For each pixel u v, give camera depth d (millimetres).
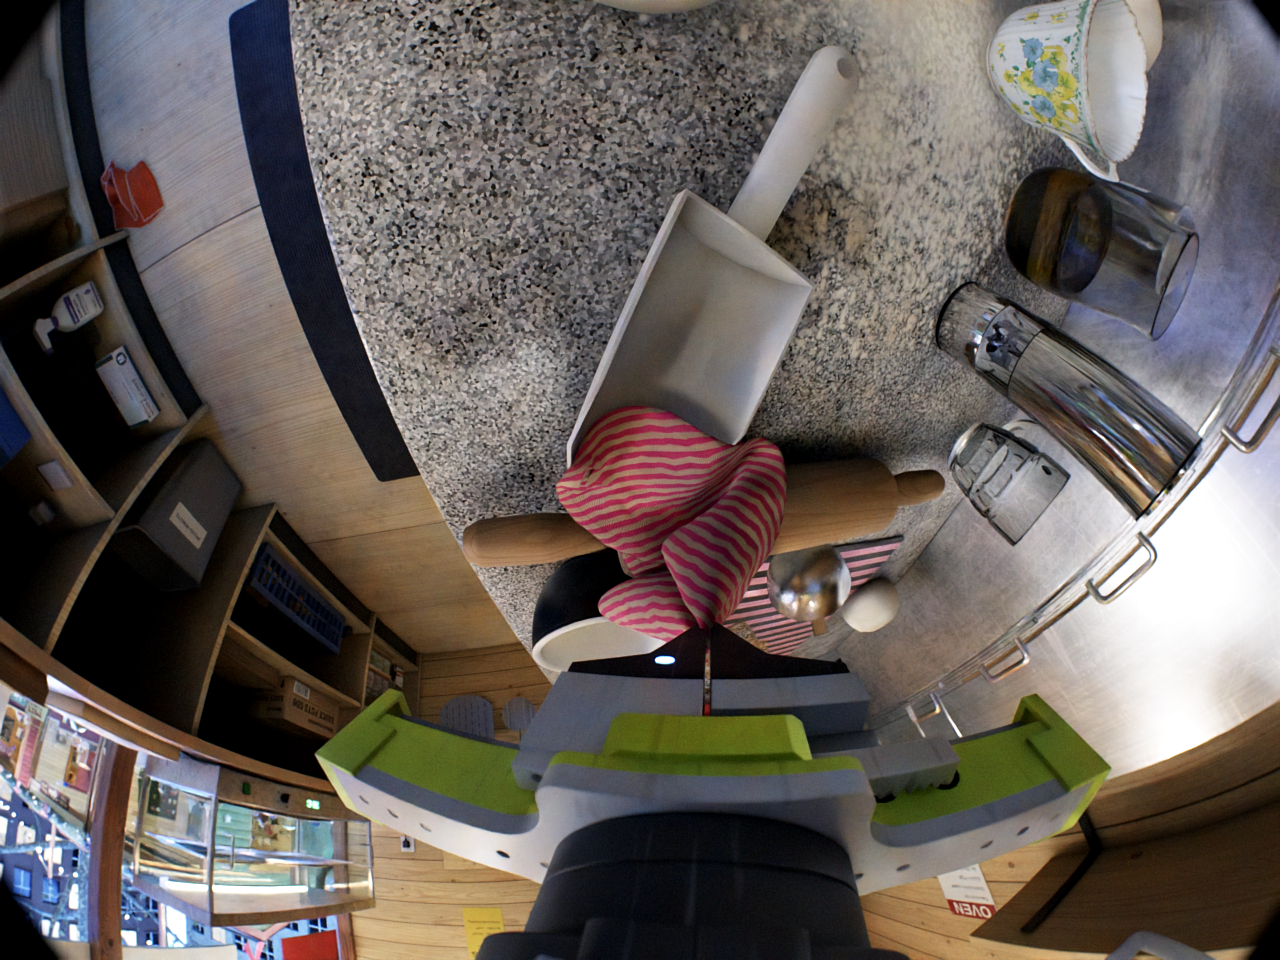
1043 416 143
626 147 112
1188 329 111
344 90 68
